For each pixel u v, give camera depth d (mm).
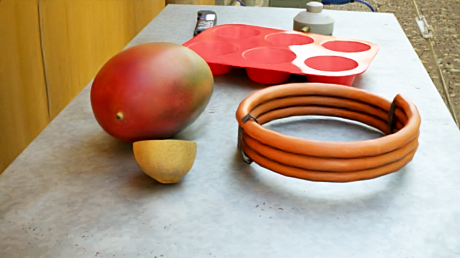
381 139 512
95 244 451
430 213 495
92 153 595
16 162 574
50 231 466
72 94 1529
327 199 517
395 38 1008
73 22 1502
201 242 457
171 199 515
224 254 443
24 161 576
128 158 586
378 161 513
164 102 562
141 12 2153
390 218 488
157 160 514
